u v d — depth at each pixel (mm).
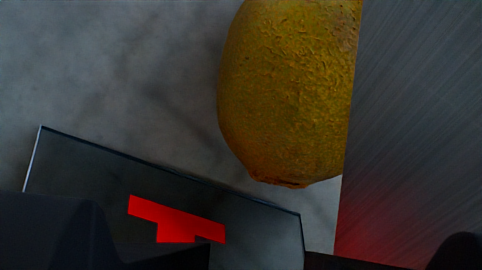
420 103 112
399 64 119
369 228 132
